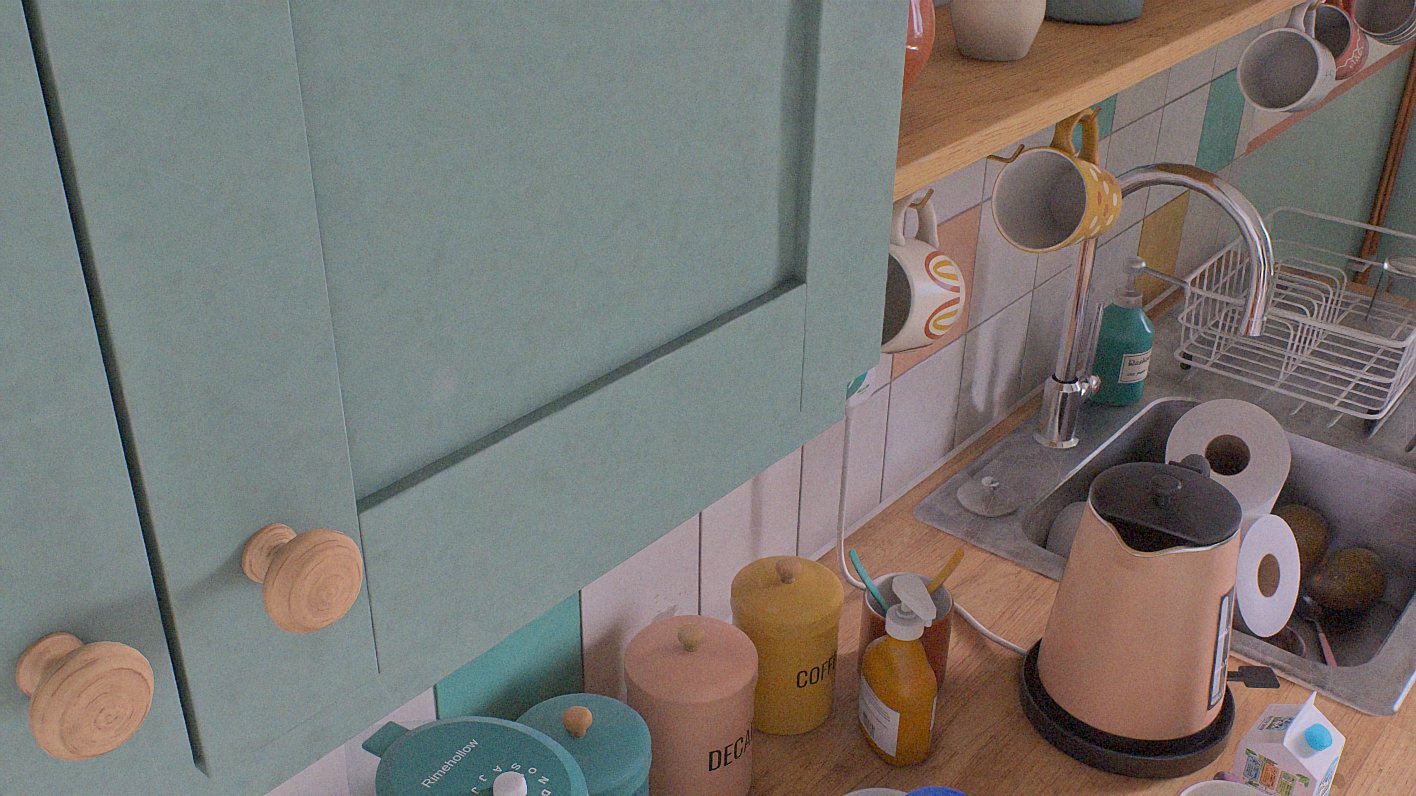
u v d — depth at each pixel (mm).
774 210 613
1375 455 1592
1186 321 1901
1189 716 1129
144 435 392
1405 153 2762
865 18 604
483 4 446
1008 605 1343
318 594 419
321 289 423
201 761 453
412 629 506
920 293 950
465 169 464
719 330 596
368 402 464
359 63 417
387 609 493
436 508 495
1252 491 1443
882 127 645
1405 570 1604
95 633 401
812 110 600
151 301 380
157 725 429
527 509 535
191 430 403
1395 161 2751
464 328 488
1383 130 2694
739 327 607
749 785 1121
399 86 431
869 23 608
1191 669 1109
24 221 345
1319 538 1608
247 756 463
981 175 1421
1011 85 1035
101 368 375
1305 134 2296
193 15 362
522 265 500
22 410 361
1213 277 1812
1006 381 1644
